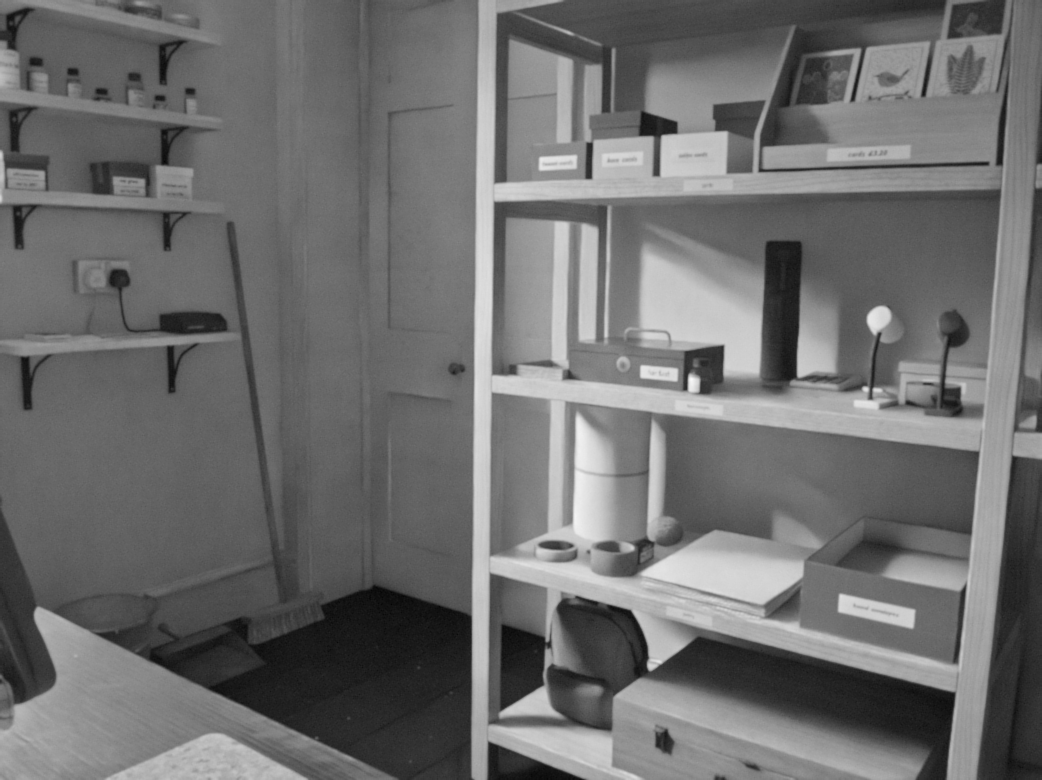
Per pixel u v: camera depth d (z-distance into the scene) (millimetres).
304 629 2824
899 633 1465
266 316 2909
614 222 2198
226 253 2764
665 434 2177
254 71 2778
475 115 2712
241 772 442
